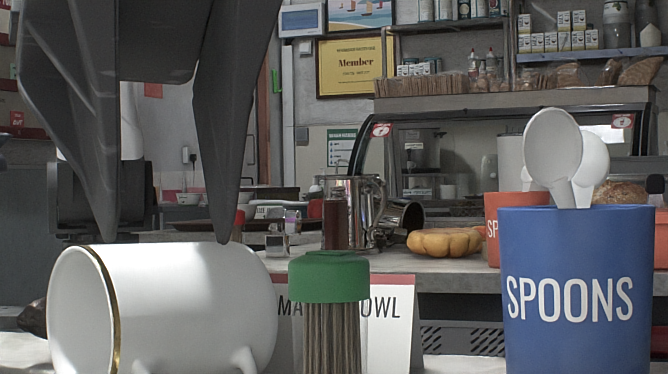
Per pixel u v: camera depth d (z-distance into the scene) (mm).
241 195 4314
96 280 550
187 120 5501
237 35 304
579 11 5583
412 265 1361
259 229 2467
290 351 598
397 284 591
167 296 500
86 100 298
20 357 662
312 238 2319
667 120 5684
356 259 476
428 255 1481
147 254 514
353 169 4223
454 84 4372
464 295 1288
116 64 289
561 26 5624
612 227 501
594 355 502
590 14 5850
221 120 309
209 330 511
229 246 551
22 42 324
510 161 1679
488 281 1235
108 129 286
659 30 5702
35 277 4309
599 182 578
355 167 4226
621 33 5520
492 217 1281
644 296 514
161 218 5245
